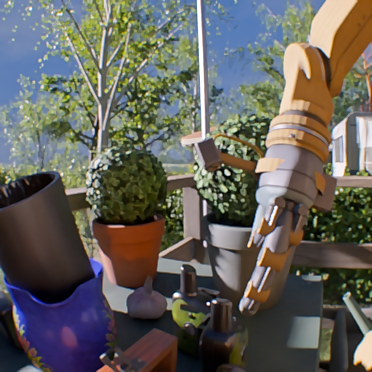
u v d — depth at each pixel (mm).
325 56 215
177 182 840
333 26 187
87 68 9348
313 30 218
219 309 185
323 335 1826
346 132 5048
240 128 340
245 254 326
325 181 216
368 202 2243
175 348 168
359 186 752
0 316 218
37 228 156
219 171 335
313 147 204
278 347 260
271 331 295
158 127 14177
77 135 11178
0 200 191
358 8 163
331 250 841
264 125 336
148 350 151
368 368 161
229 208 330
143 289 352
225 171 321
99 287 203
